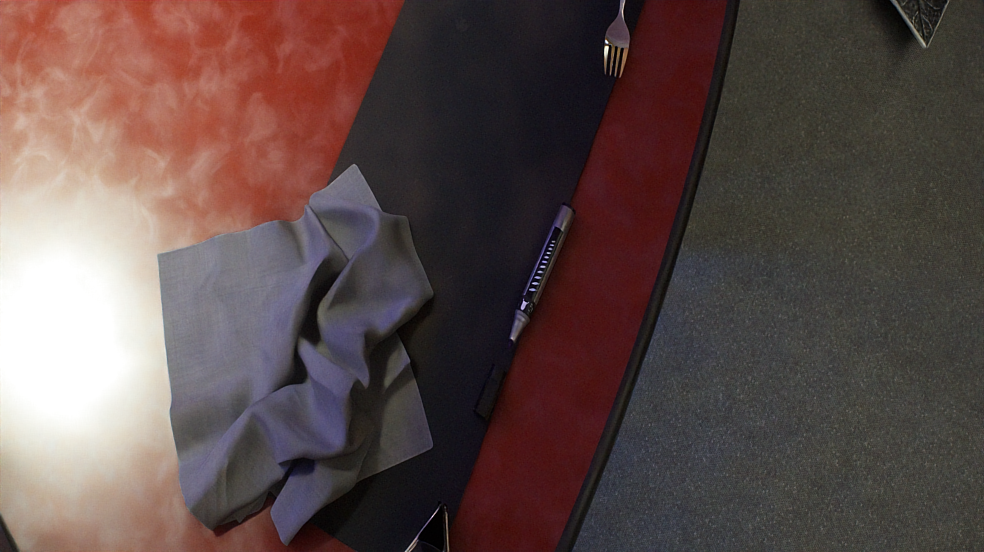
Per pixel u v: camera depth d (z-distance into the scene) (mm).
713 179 1966
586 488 1049
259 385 1060
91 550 1033
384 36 1159
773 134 1987
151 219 1109
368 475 1044
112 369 1072
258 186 1118
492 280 1094
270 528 1038
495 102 1139
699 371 1883
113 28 1157
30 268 1096
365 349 1035
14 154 1123
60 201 1112
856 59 2023
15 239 1102
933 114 1998
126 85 1142
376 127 1131
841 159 1977
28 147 1125
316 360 1032
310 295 1056
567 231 1096
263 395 1054
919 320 1908
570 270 1100
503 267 1097
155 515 1040
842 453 1853
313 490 1011
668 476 1840
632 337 1084
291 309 1049
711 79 1151
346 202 1086
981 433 1864
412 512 1039
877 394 1877
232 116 1136
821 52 2026
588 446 1059
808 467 1847
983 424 1867
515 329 1069
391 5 1168
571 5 1166
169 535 1036
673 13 1168
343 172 1118
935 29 1990
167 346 1076
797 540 1818
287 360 1044
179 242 1103
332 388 1016
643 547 1813
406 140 1128
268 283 1092
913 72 2017
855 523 1826
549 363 1077
